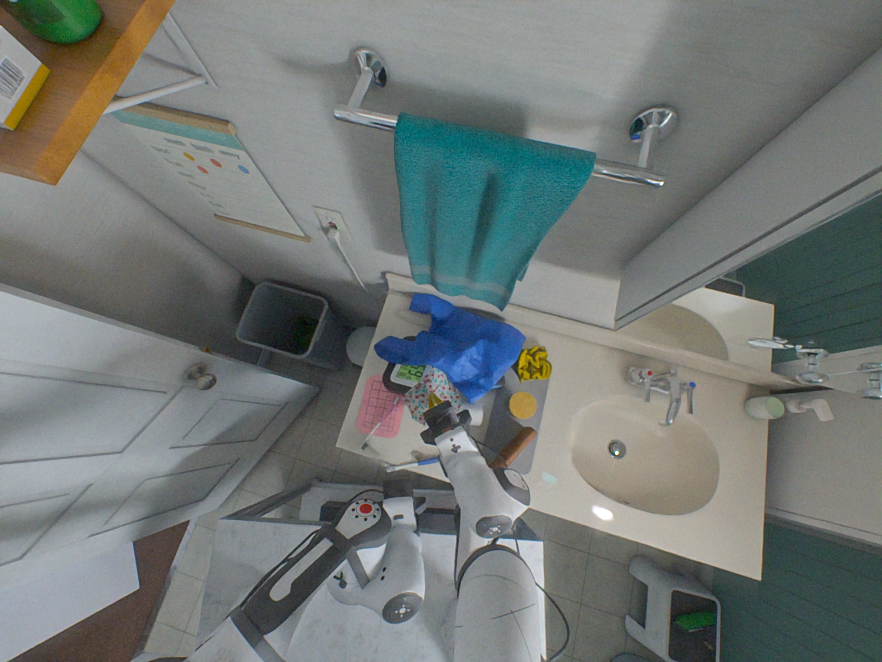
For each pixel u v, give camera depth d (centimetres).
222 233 108.5
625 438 107.8
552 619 155.1
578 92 36.6
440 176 41.9
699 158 39.8
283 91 47.8
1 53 28.4
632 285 57.8
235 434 136.4
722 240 38.7
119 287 100.4
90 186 86.5
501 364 90.6
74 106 30.7
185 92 53.5
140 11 33.6
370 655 87.8
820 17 26.3
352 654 88.0
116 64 32.8
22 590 123.0
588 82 35.4
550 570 160.0
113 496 98.0
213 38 43.0
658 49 31.0
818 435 86.0
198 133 61.5
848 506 76.2
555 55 33.9
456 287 73.3
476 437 95.4
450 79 39.3
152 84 53.9
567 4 29.8
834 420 83.5
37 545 85.6
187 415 102.7
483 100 40.6
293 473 174.1
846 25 26.3
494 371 90.4
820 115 30.5
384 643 88.4
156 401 88.7
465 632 37.9
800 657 111.3
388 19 35.1
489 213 45.7
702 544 87.2
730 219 38.3
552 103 38.5
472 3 31.8
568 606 156.1
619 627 153.6
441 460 68.2
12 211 73.8
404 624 89.3
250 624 40.6
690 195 45.0
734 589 138.8
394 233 77.0
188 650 156.1
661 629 135.9
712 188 43.0
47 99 31.0
